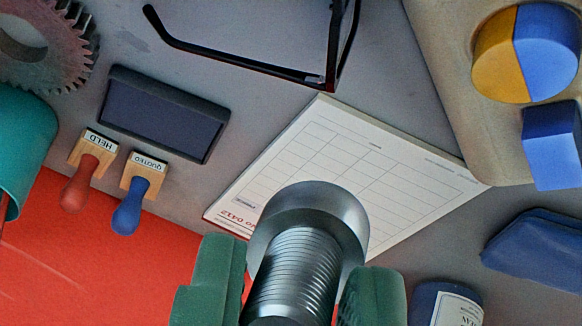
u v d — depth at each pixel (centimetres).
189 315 17.8
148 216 84.5
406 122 59.9
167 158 74.4
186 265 83.4
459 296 73.6
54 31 62.6
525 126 52.0
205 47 56.0
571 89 50.7
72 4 61.6
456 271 73.4
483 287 74.1
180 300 18.2
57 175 84.4
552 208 62.4
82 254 82.0
